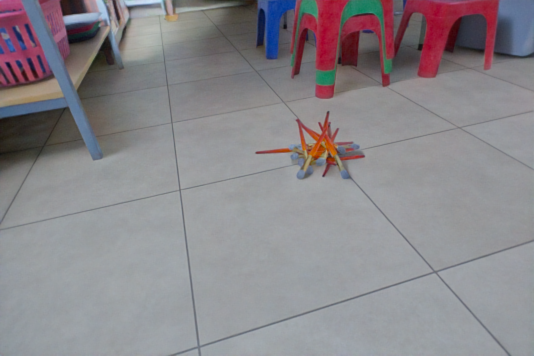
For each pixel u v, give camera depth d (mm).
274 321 499
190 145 970
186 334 491
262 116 1100
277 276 566
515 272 539
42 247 663
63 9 1546
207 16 2815
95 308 539
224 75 1481
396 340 463
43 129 1135
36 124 1175
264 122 1061
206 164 878
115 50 1618
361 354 450
